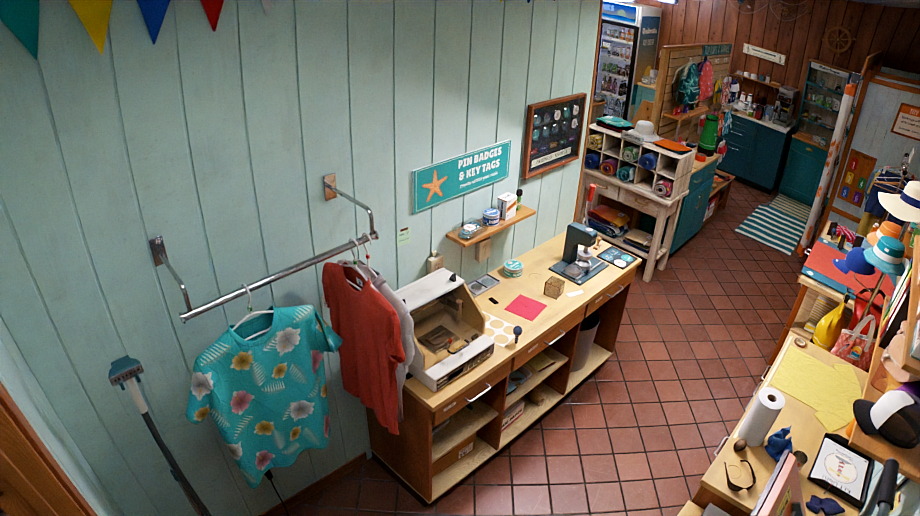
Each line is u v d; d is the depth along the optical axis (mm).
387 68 1917
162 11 1223
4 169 1088
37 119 1106
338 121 1867
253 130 1639
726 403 3251
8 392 974
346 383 2297
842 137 4023
